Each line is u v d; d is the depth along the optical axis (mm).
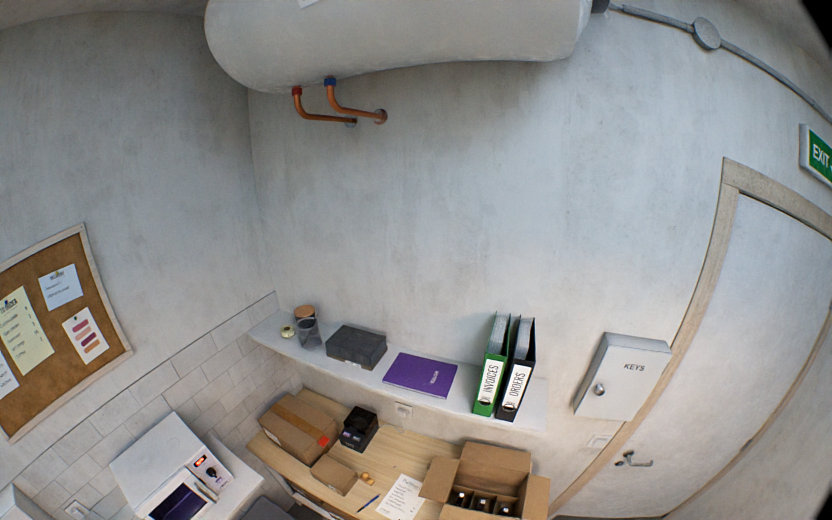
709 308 468
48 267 333
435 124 659
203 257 861
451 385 818
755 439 358
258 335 1064
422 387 803
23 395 207
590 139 509
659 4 244
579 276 645
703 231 428
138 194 591
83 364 433
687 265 480
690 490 615
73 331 410
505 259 723
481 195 685
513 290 745
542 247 665
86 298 456
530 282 714
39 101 188
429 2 263
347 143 785
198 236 828
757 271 341
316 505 1283
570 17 221
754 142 245
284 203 988
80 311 435
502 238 705
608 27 359
